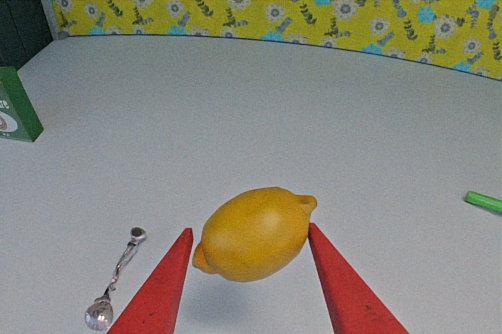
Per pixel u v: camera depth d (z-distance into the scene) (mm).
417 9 592
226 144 471
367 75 623
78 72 622
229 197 405
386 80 614
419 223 380
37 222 365
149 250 349
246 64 635
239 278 160
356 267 340
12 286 302
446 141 492
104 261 336
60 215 375
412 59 679
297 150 466
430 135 500
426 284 323
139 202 395
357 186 421
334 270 138
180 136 482
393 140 488
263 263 153
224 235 156
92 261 335
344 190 416
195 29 714
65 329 277
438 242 360
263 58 654
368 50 686
